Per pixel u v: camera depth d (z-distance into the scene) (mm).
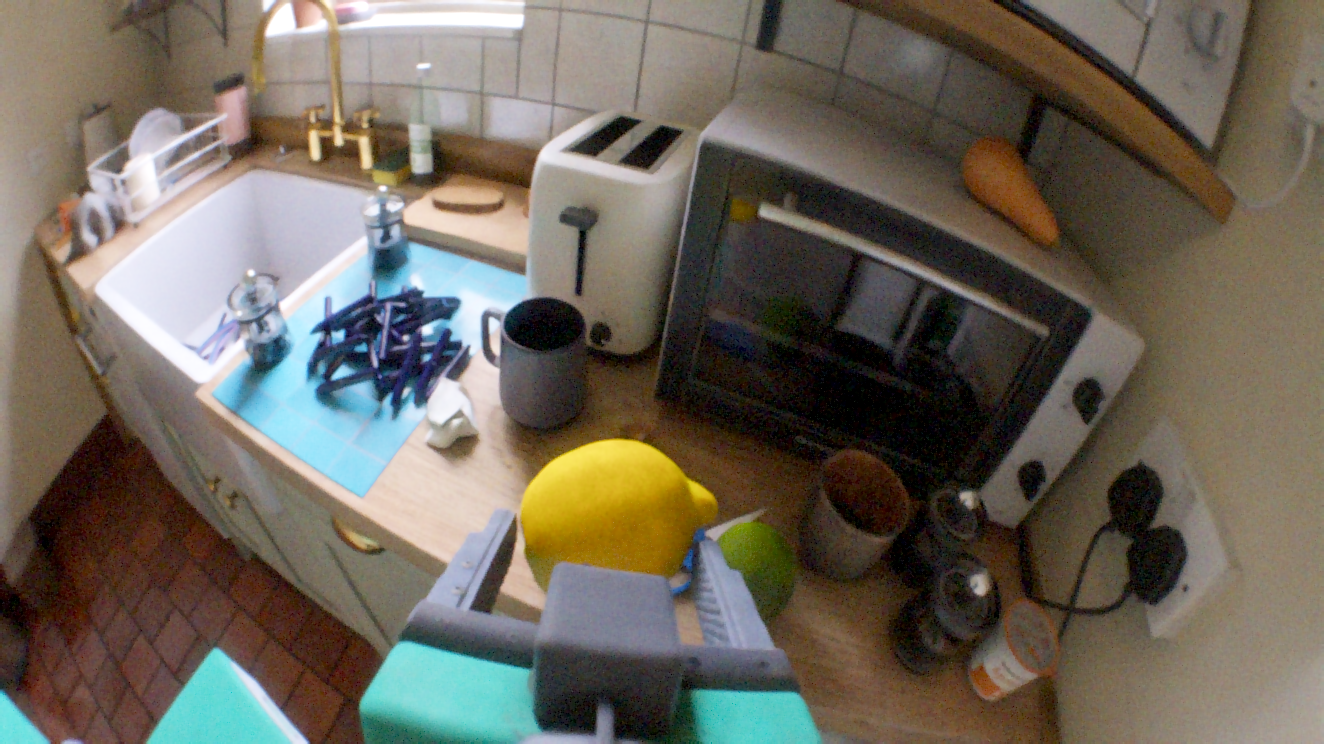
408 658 103
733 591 193
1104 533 356
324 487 385
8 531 562
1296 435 138
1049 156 571
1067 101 316
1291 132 123
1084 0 213
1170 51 193
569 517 215
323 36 757
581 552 212
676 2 631
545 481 228
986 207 416
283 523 688
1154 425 315
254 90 572
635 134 548
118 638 767
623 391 536
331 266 628
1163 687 215
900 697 344
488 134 840
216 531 1134
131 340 505
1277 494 150
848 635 380
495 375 520
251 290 419
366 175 830
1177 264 301
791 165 350
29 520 647
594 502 217
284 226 895
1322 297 112
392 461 421
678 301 432
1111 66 240
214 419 419
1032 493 398
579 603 108
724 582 200
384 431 441
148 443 952
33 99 421
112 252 560
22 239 550
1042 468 397
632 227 463
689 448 497
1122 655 277
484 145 825
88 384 974
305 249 914
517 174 842
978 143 386
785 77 655
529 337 489
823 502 376
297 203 846
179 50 849
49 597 665
